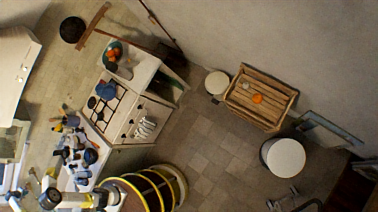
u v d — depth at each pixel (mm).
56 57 1103
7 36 583
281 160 1151
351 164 1401
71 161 1404
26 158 1143
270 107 1160
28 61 639
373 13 293
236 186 1745
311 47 618
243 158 1792
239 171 1773
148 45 1952
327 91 836
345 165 1423
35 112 1115
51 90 1182
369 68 465
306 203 766
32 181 1269
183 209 1850
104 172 1449
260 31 752
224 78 1651
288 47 729
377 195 1119
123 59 1435
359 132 969
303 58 727
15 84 618
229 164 1822
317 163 1535
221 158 1862
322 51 591
